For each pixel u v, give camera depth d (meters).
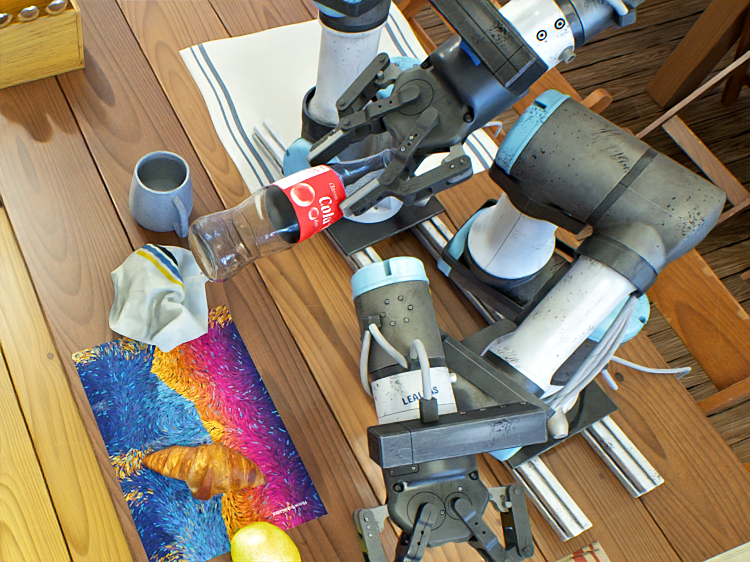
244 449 0.980
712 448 0.993
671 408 1.017
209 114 1.235
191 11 1.342
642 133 2.205
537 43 0.570
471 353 0.659
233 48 1.301
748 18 1.954
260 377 1.026
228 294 1.084
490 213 0.817
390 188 0.626
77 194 1.158
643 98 2.324
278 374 1.029
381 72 0.637
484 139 1.221
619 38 2.439
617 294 0.625
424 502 0.600
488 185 1.180
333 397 1.015
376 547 0.594
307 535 0.932
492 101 0.588
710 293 1.095
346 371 1.033
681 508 0.956
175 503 0.947
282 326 1.062
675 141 2.157
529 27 0.568
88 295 1.079
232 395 1.013
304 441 0.987
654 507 0.956
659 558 0.928
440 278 1.102
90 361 1.032
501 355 0.655
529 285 0.832
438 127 0.609
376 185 0.629
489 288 0.848
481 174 1.190
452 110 0.606
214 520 0.938
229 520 0.938
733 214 2.051
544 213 0.679
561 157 0.623
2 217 1.522
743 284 2.029
